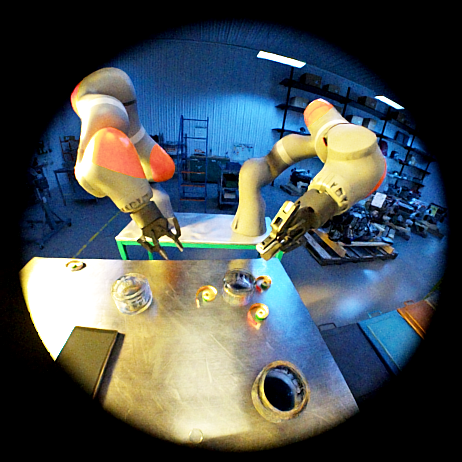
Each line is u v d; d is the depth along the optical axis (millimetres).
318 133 466
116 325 456
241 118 5259
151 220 414
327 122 447
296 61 3194
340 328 797
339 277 2073
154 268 699
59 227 2197
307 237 2684
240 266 772
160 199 894
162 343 436
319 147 447
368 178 286
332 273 2137
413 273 2239
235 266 768
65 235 2247
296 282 1944
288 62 3316
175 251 2245
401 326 779
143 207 397
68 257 1846
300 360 426
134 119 567
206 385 357
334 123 417
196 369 388
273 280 710
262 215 989
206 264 761
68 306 470
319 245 2495
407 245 3131
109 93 436
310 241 2577
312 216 311
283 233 300
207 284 657
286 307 591
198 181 5648
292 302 613
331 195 302
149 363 382
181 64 4132
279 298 626
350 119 5288
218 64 4288
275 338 484
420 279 2108
